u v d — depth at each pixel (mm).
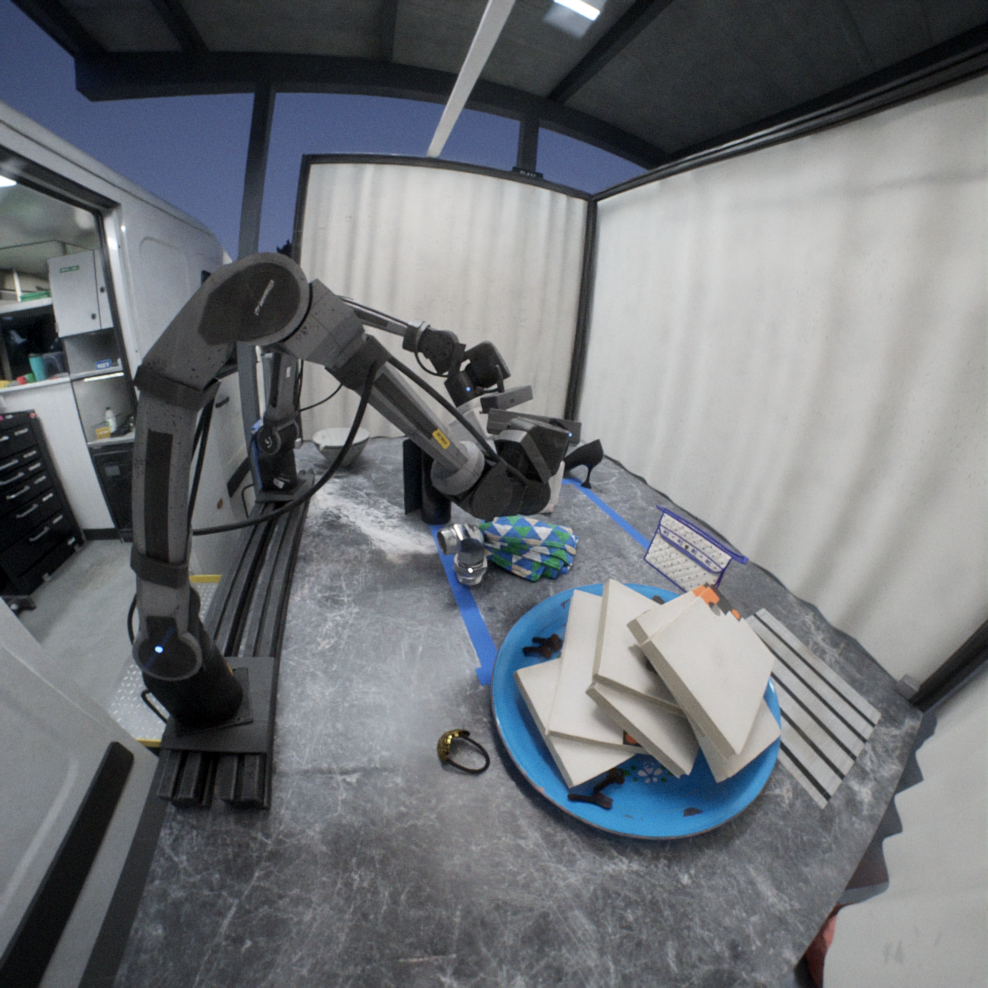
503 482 362
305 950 110
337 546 633
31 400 991
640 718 268
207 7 542
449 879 179
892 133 220
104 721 478
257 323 164
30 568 948
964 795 110
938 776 140
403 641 452
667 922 136
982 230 170
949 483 268
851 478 431
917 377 301
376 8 716
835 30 458
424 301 1082
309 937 118
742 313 634
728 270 634
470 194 941
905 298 286
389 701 361
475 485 346
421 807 244
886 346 335
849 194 314
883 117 220
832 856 146
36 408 1020
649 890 162
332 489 839
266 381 1693
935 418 278
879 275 317
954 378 244
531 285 1163
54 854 235
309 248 878
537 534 675
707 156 532
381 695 367
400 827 221
